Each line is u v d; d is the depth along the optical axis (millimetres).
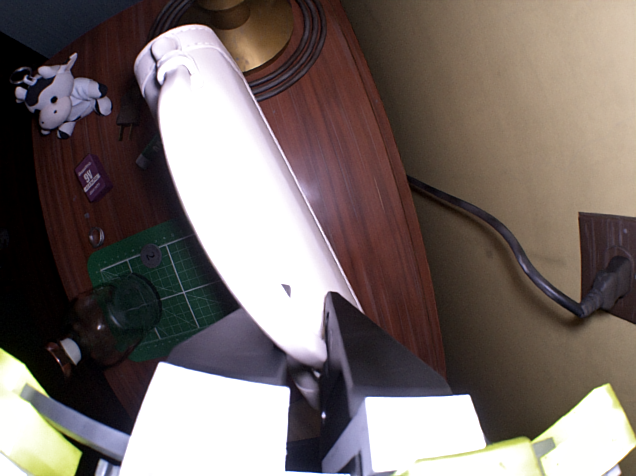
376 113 294
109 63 229
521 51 145
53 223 245
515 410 277
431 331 313
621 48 65
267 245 108
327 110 267
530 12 115
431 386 61
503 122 201
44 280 920
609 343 132
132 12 222
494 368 322
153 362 279
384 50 344
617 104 88
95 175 231
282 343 62
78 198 246
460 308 391
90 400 1013
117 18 220
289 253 111
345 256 287
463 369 424
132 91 227
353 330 84
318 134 269
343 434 55
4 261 870
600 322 142
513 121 189
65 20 206
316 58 253
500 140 214
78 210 248
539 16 111
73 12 203
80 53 219
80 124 235
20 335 801
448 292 419
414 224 314
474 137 249
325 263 126
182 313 274
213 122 100
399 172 305
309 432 298
